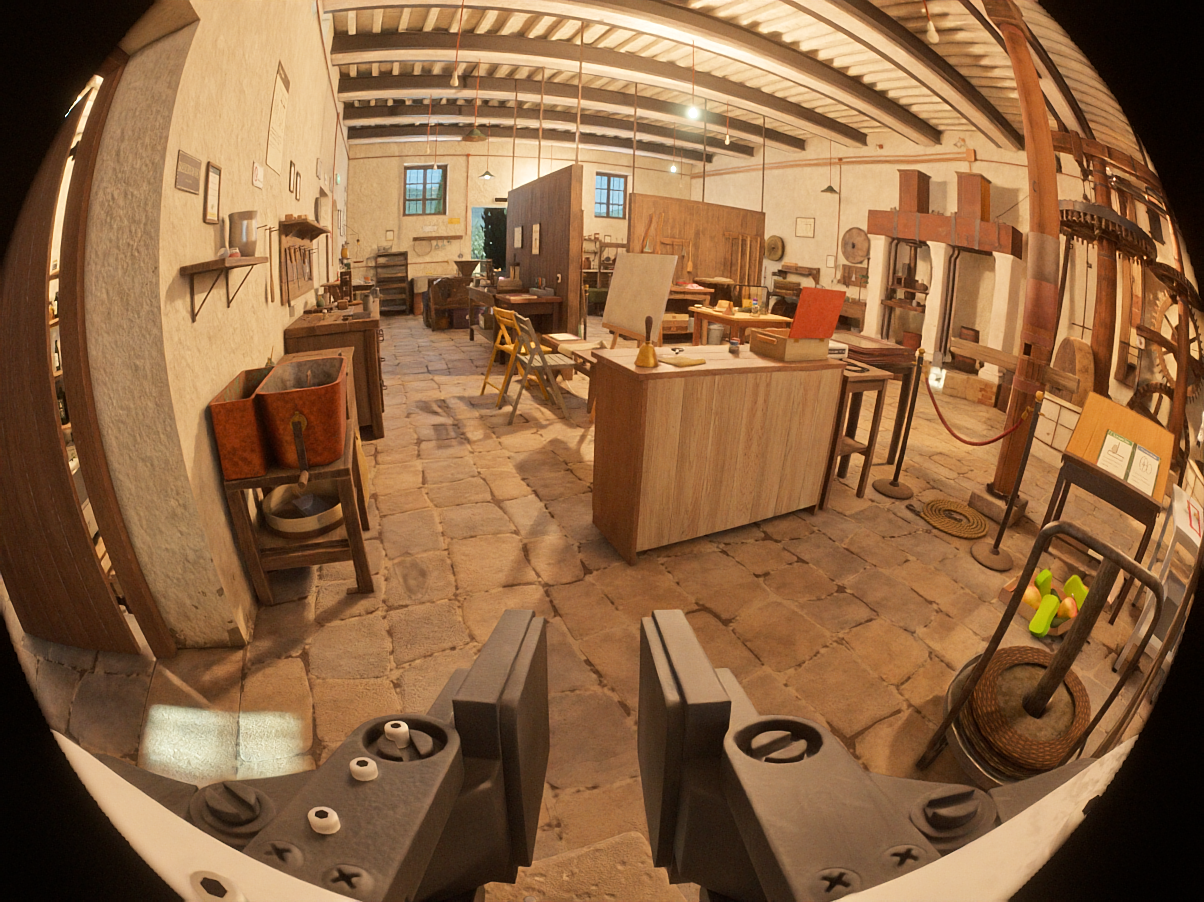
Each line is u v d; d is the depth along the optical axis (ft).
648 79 18.304
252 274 7.007
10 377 2.269
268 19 4.690
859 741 4.035
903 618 5.801
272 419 5.076
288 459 5.328
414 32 13.535
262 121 6.294
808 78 15.311
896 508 8.841
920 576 6.677
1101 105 5.610
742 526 8.287
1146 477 4.128
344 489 5.622
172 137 2.918
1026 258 16.308
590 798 3.660
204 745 3.261
